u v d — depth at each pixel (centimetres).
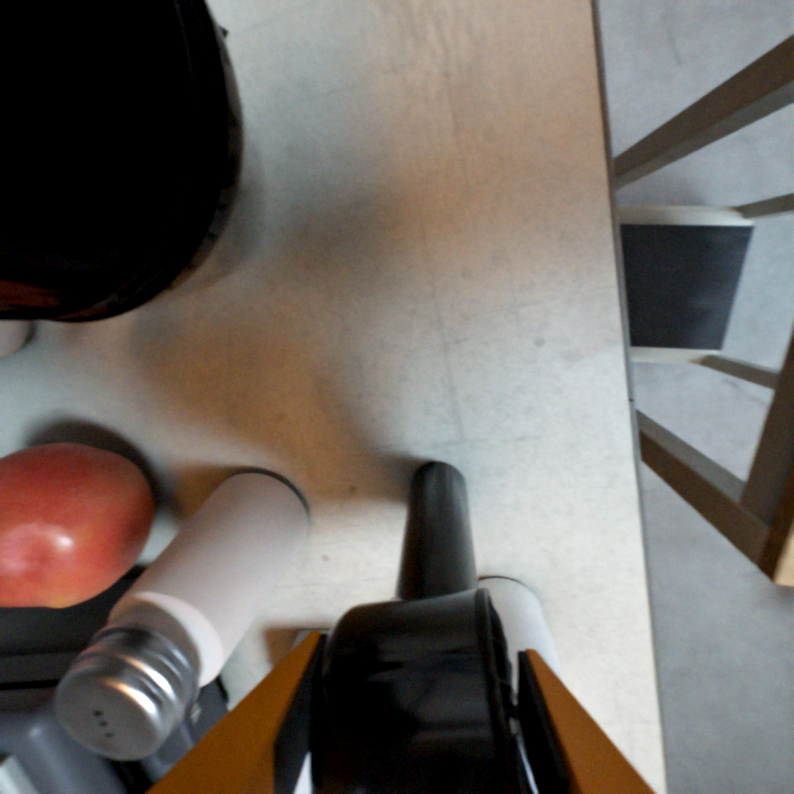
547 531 20.2
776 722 126.8
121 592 22.3
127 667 11.6
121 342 20.5
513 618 18.6
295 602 23.6
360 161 16.7
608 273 16.6
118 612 13.9
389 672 8.4
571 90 15.1
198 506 22.6
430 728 7.6
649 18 84.0
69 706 11.7
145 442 21.9
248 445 21.1
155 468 22.3
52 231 6.6
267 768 7.0
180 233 8.5
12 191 5.7
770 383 70.0
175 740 19.6
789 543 23.3
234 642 14.8
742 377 76.4
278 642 24.6
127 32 6.3
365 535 21.7
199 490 22.3
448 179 16.4
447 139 16.0
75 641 19.4
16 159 5.5
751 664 122.3
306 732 8.6
